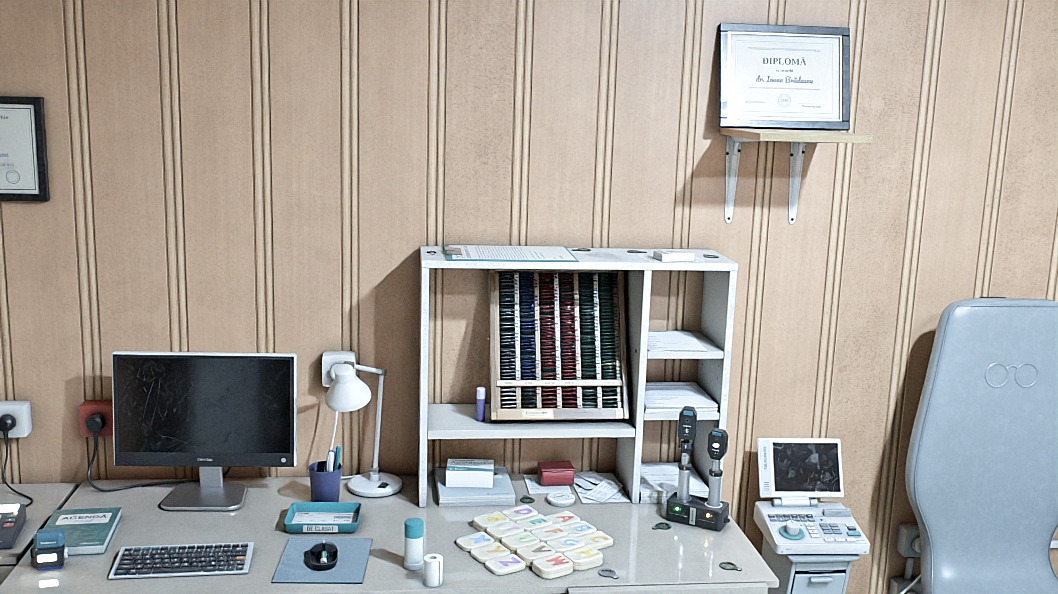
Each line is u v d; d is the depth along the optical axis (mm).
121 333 2659
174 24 2526
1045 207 2881
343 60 2588
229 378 2572
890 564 3049
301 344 2718
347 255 2686
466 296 2743
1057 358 2746
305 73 2583
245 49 2556
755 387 2892
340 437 2781
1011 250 2895
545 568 2252
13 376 2651
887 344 2908
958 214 2855
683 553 2392
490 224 2712
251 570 2246
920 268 2874
